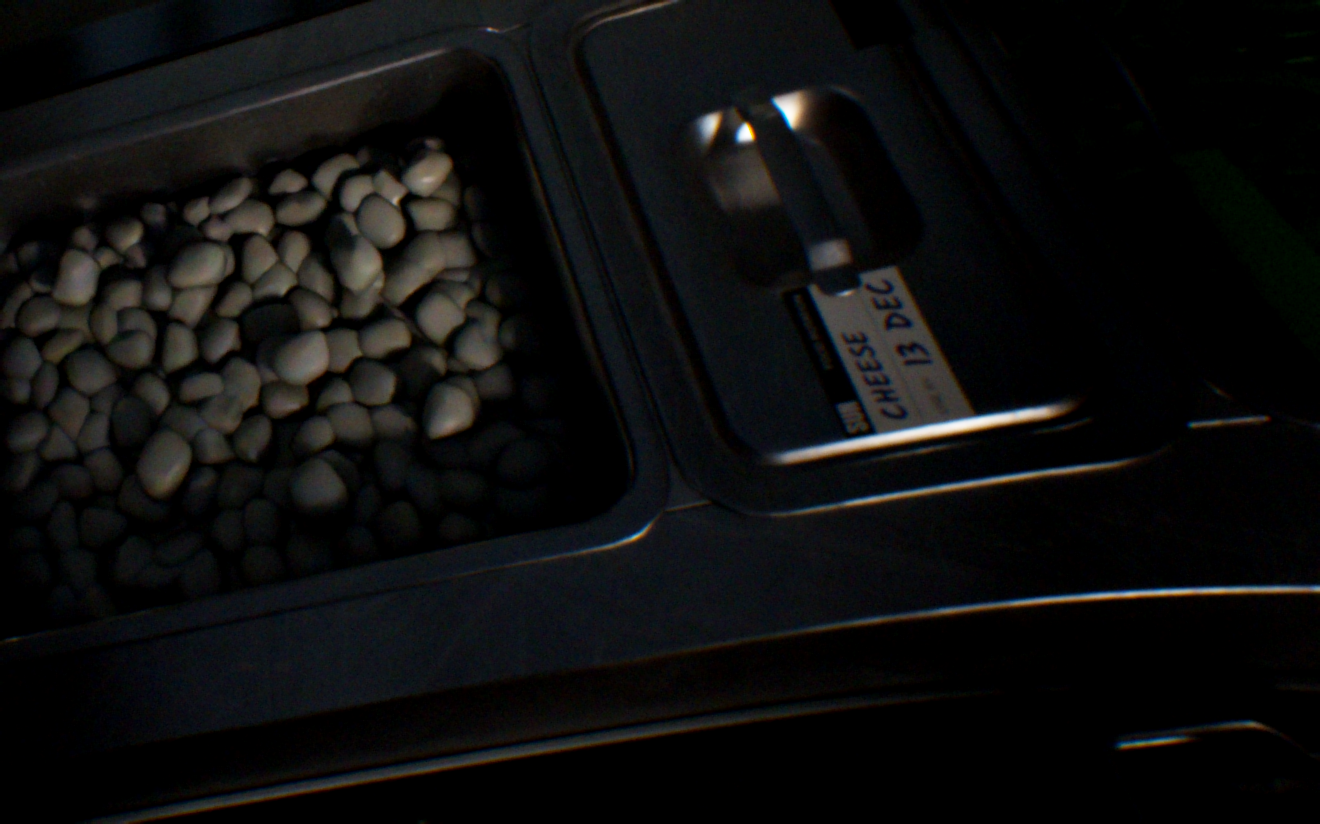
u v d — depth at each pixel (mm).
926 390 489
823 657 502
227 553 586
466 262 626
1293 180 525
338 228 648
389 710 507
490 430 579
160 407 637
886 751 552
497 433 576
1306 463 455
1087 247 497
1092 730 540
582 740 583
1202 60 547
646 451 509
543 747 587
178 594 586
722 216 562
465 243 630
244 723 509
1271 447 458
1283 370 500
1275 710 534
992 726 548
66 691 537
